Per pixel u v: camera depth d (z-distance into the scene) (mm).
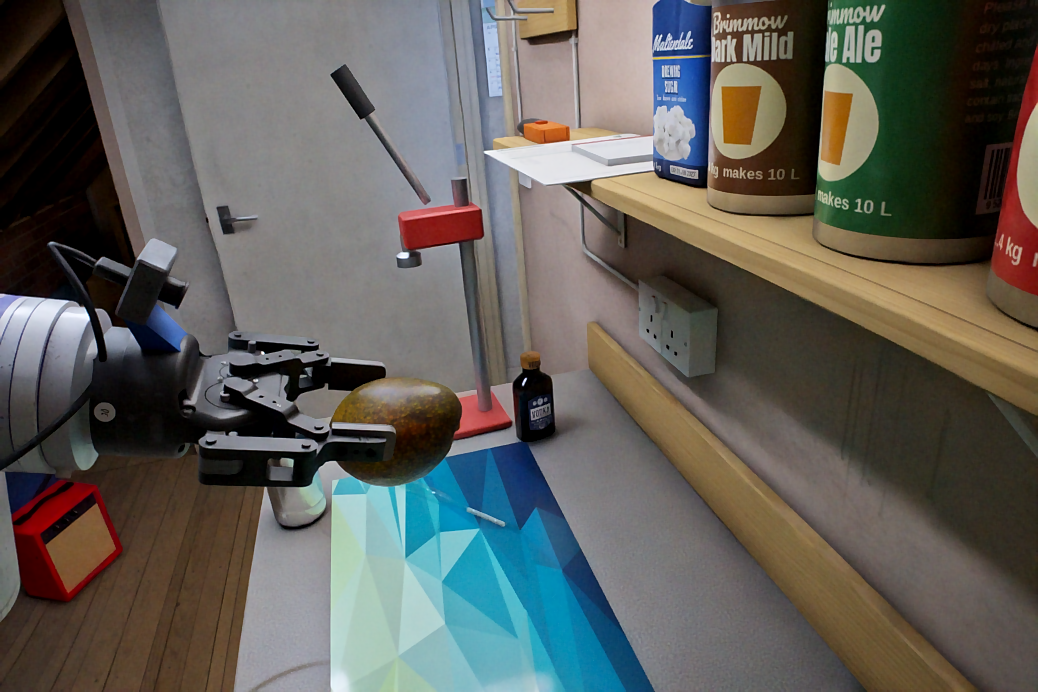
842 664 621
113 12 2167
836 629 623
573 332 1389
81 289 332
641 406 1024
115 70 2233
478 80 2534
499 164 2670
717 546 789
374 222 2499
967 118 302
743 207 458
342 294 2564
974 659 485
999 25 286
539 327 1683
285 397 400
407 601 749
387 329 2668
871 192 336
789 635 661
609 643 672
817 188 379
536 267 1605
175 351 370
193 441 369
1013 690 459
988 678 476
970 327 263
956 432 472
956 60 294
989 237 328
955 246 328
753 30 411
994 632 463
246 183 2325
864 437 573
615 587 743
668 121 573
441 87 2394
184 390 370
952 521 487
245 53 2177
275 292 2490
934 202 321
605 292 1152
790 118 420
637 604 718
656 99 585
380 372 461
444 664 665
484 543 827
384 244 2540
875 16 307
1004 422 429
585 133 994
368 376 460
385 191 2470
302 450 355
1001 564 448
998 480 441
